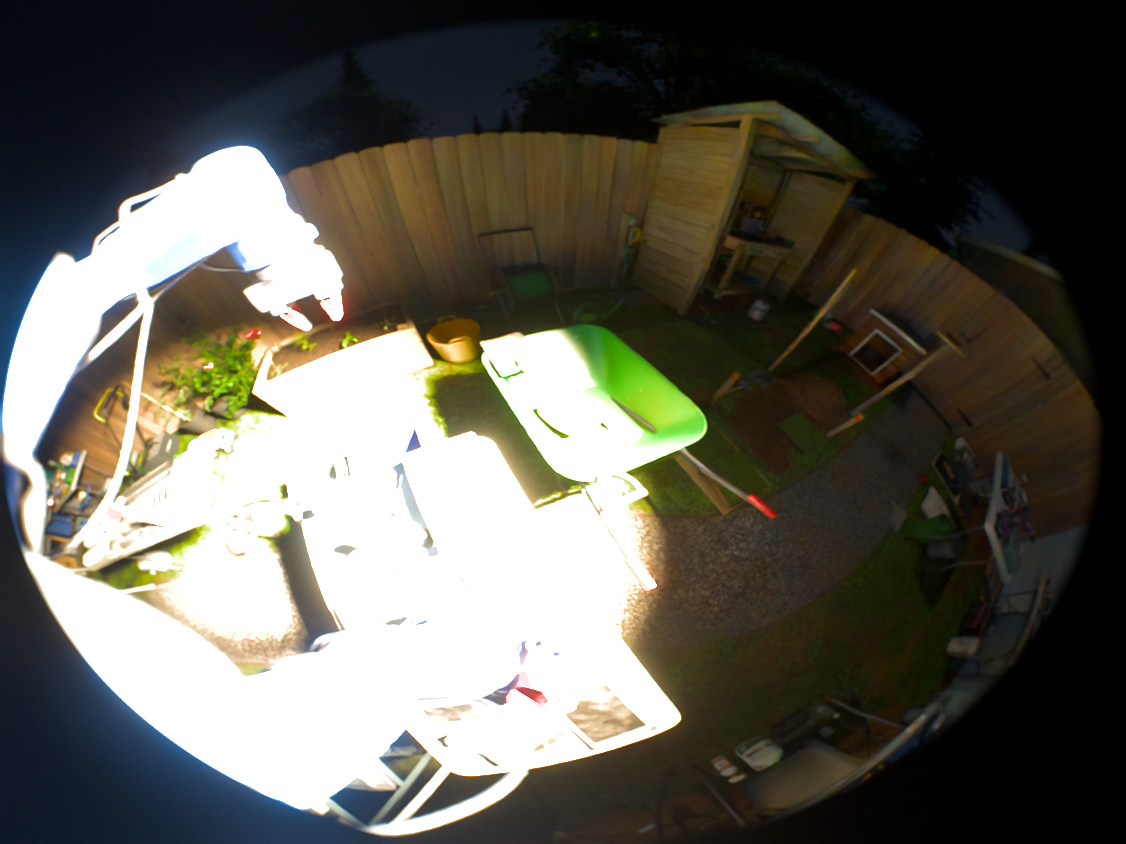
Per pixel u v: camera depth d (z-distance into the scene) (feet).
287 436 5.267
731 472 4.562
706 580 3.763
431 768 1.459
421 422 5.444
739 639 3.092
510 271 6.802
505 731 1.064
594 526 4.348
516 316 7.408
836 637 2.735
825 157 2.047
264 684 0.203
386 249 4.757
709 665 2.828
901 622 2.482
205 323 3.691
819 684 2.151
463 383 5.999
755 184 4.808
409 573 1.839
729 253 7.831
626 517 4.419
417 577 1.825
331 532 1.978
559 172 4.118
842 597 3.196
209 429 5.241
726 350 6.734
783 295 8.322
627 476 2.780
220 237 0.307
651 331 7.060
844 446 5.053
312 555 1.848
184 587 2.853
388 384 5.984
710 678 2.706
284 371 4.859
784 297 8.342
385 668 0.582
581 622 1.658
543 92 7.187
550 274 5.850
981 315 2.578
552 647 1.350
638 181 4.728
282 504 4.324
